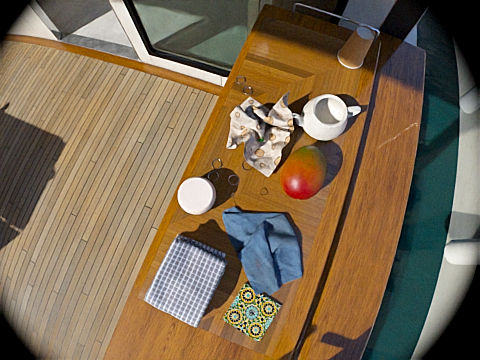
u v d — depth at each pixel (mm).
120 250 1445
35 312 1356
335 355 579
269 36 760
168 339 554
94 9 1975
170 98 1692
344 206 677
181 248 539
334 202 622
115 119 1669
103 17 1938
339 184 633
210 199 571
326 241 598
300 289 573
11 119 1723
